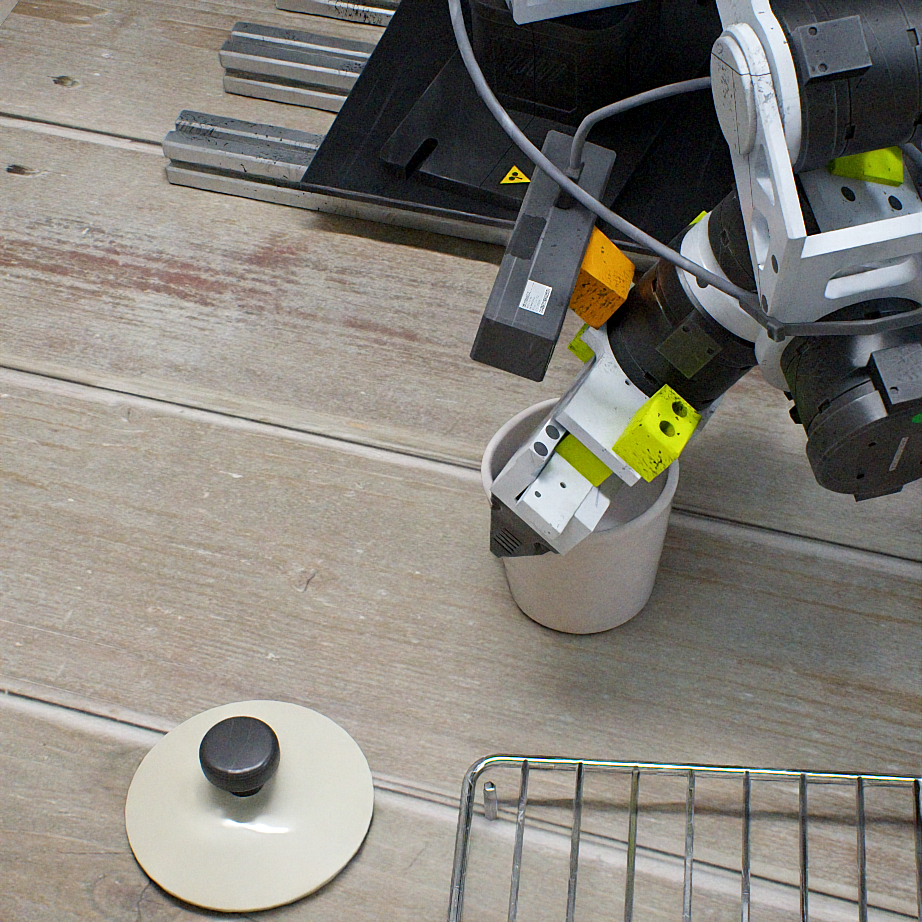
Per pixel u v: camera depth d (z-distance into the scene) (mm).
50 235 1236
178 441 1130
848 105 781
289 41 1291
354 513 1092
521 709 1011
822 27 768
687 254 895
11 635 1053
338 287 1198
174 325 1185
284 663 1034
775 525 1075
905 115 789
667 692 1013
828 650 1024
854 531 1070
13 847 975
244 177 1242
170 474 1115
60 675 1036
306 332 1177
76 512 1101
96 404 1149
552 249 905
